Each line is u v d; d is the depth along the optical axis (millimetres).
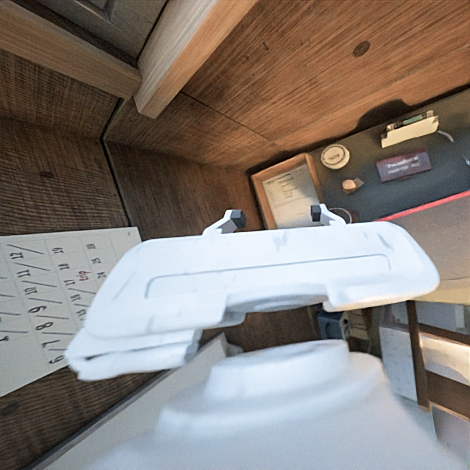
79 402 275
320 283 90
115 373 71
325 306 109
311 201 553
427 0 198
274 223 657
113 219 348
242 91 289
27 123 284
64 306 276
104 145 362
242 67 247
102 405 293
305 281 90
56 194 295
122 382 317
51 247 276
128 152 389
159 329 73
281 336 691
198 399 53
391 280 85
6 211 254
